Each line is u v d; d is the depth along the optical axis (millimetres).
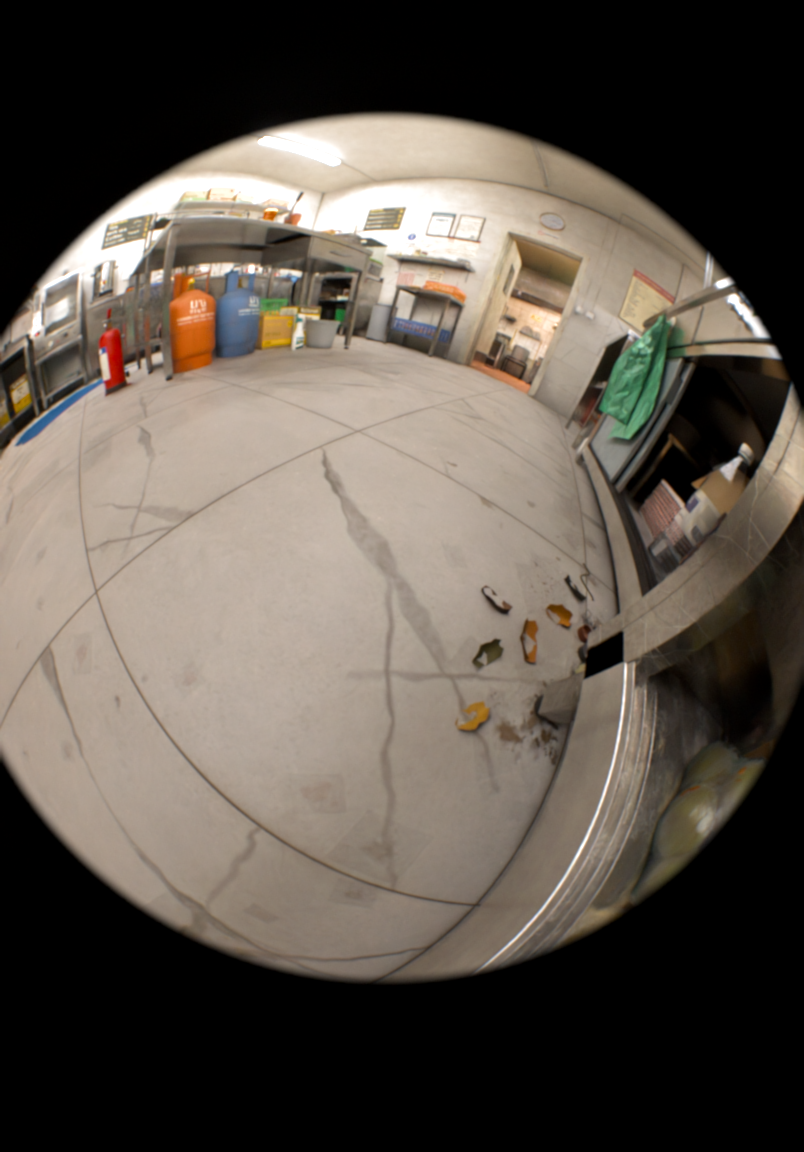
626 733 81
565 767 105
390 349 2031
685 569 98
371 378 953
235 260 854
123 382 663
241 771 141
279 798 134
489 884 75
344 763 172
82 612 160
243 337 991
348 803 145
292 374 835
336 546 328
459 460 571
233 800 118
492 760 188
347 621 266
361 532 353
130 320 863
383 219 1334
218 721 165
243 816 110
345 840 117
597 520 599
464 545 382
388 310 2168
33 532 158
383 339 2340
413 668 247
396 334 2634
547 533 467
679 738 71
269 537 313
